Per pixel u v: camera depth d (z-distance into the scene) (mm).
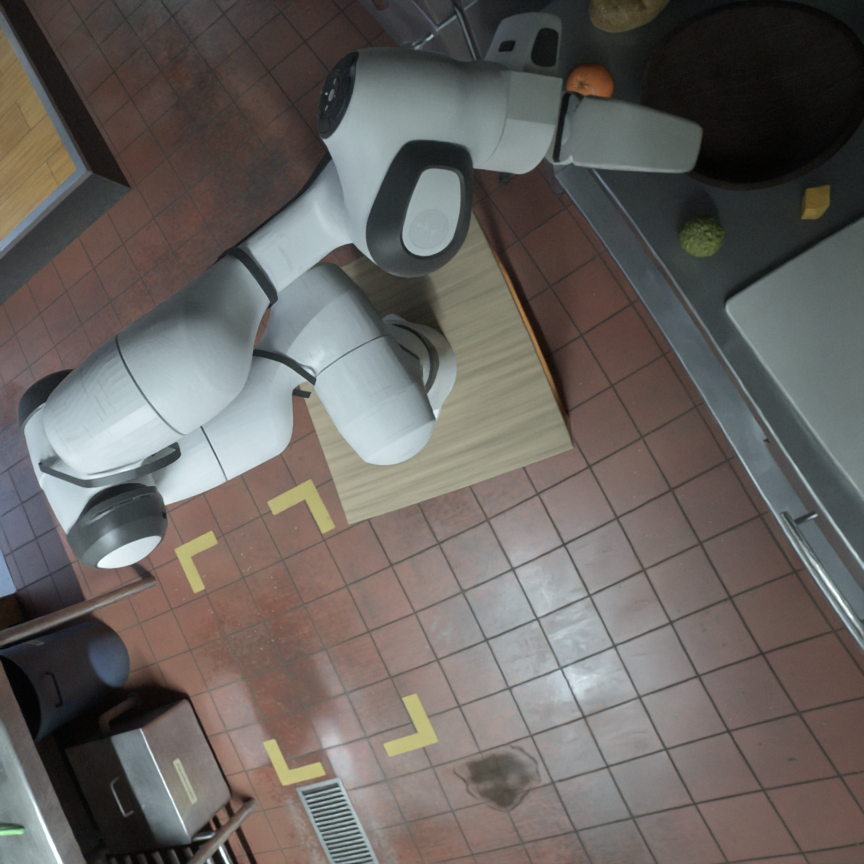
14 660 2020
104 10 2538
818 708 1175
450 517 1740
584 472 1534
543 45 455
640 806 1364
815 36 649
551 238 1605
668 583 1386
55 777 2324
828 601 1038
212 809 1952
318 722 1924
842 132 624
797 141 675
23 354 2718
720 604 1309
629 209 826
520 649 1595
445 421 1005
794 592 1219
